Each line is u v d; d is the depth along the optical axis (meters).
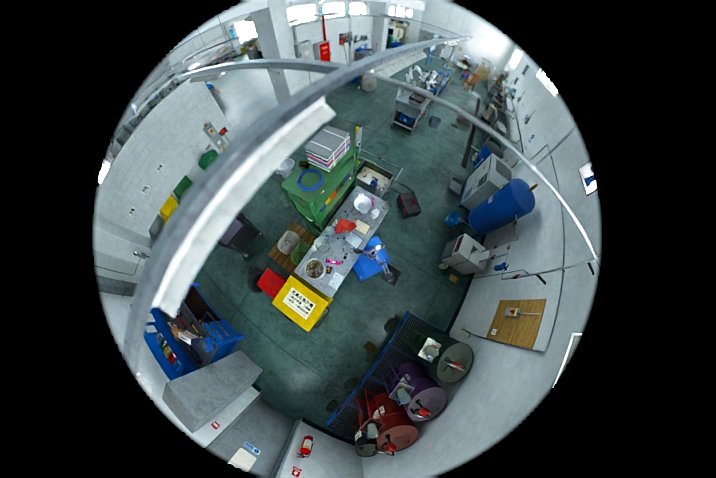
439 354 1.645
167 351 1.377
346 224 2.359
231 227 2.546
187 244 0.476
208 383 1.299
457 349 1.612
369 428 1.306
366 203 2.397
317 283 2.116
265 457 0.964
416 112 3.466
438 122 4.012
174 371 1.224
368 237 2.303
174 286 0.453
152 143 1.803
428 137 4.083
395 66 0.947
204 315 2.476
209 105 2.512
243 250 2.909
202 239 0.514
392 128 4.153
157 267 0.370
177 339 1.684
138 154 1.605
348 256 2.223
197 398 0.966
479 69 5.991
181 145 2.486
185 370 1.411
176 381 0.933
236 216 2.286
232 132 3.538
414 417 1.339
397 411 1.606
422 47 1.083
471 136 4.234
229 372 1.764
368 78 4.331
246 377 1.914
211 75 1.109
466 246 2.431
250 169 0.587
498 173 2.427
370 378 2.252
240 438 1.081
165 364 1.181
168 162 2.392
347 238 2.295
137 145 1.488
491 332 1.612
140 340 0.307
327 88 0.648
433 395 1.432
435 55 6.947
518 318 1.311
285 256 2.932
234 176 0.540
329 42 3.536
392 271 2.993
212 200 0.503
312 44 3.368
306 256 2.223
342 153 1.756
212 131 2.498
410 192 3.229
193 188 0.449
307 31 2.847
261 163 0.606
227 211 0.557
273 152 0.625
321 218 2.206
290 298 2.035
